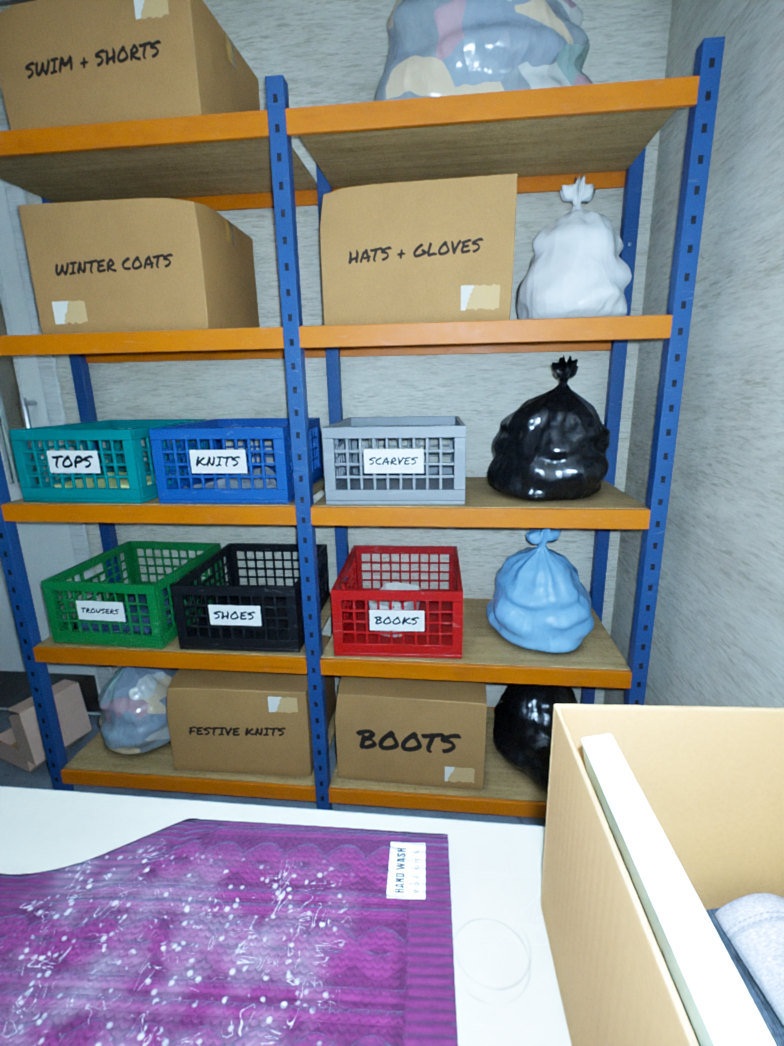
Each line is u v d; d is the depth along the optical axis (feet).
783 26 2.879
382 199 3.741
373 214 3.772
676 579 4.177
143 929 1.479
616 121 3.740
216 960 1.395
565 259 3.902
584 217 3.966
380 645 4.619
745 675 3.187
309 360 5.472
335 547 5.993
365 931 1.462
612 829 0.983
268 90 3.528
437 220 3.720
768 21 3.019
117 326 4.182
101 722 5.586
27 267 5.488
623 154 4.290
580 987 1.159
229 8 4.728
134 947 1.432
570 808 1.235
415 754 4.926
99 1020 1.268
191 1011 1.282
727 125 3.463
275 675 5.214
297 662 4.669
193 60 3.619
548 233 4.056
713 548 3.592
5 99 3.866
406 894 1.563
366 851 1.714
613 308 3.949
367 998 1.303
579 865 1.163
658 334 3.652
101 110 3.780
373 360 5.400
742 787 1.414
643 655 4.297
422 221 3.735
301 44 4.740
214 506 4.368
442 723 4.801
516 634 4.650
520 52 3.459
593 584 5.576
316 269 5.229
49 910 1.538
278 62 4.797
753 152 3.157
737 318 3.317
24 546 6.446
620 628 5.544
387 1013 1.271
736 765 1.398
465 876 1.671
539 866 1.700
